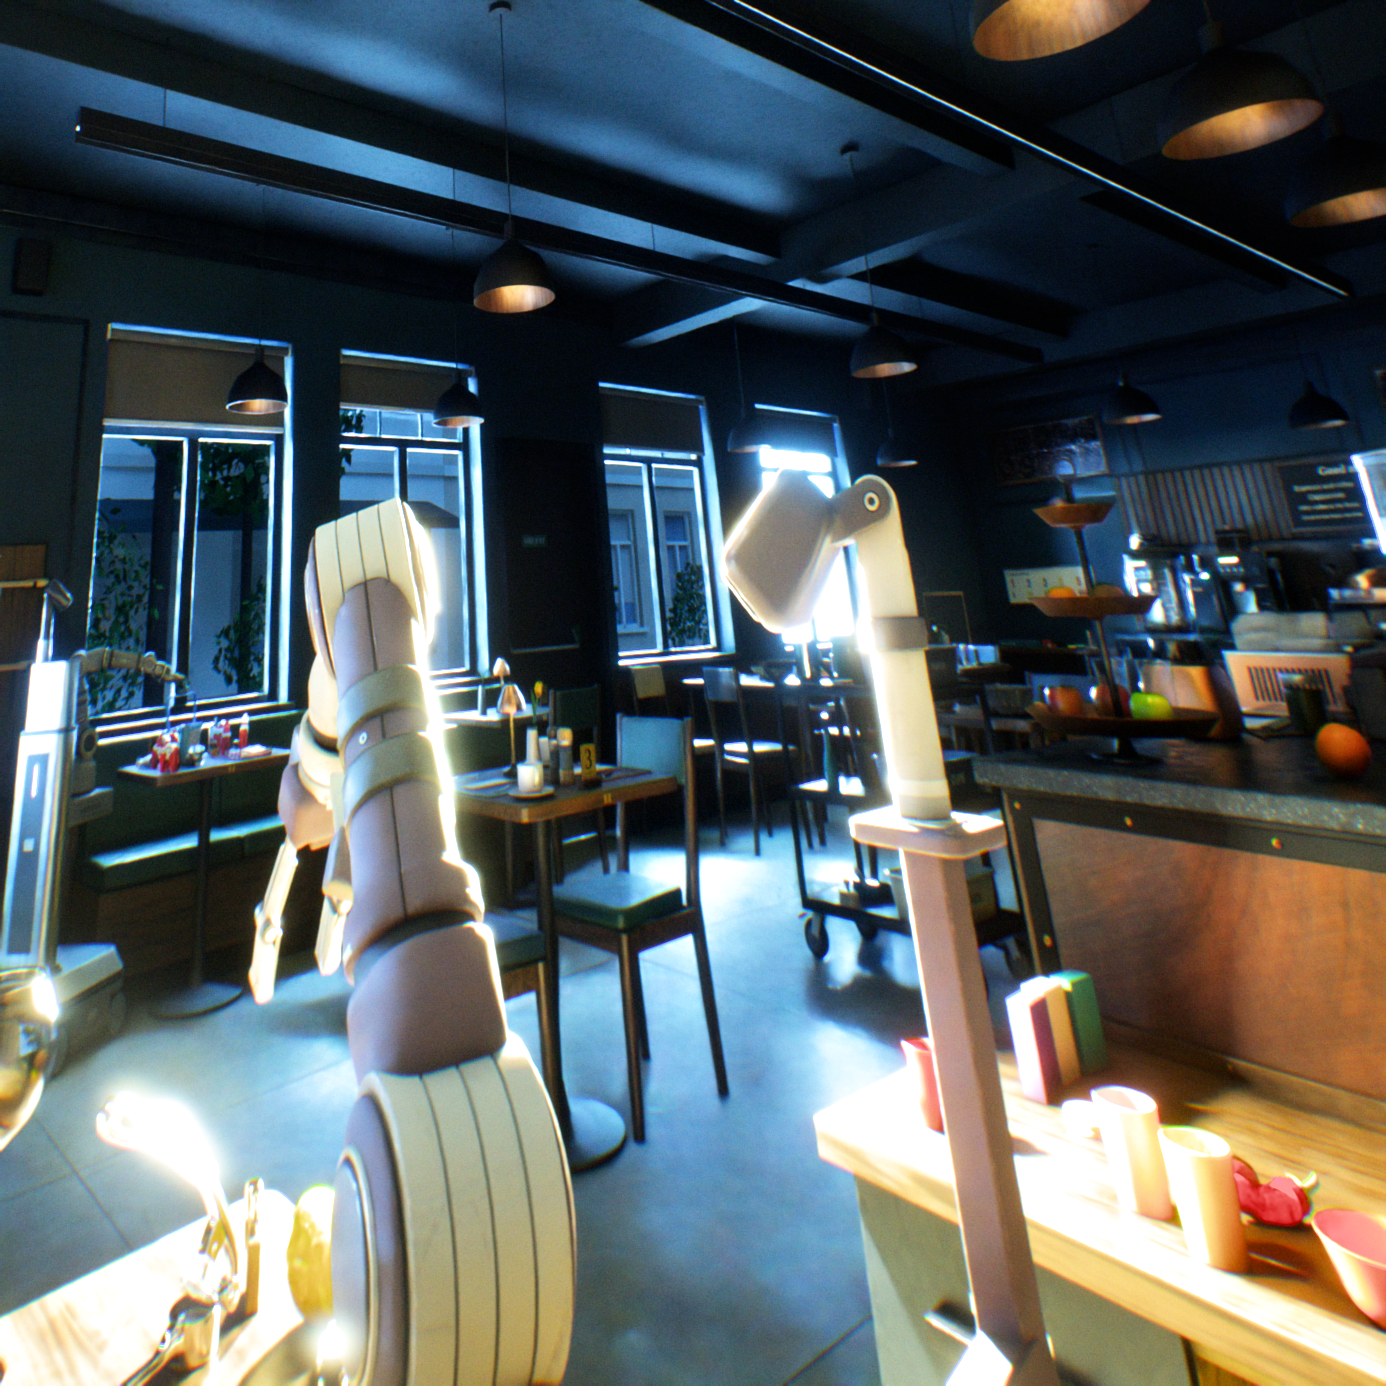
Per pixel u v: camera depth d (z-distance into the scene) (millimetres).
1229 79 2660
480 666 6680
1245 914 1810
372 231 6361
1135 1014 1922
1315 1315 1215
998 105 4320
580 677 7339
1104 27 2229
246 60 4370
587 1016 3980
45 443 5212
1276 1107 1686
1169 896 1897
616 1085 3410
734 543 579
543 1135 319
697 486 8589
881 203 6235
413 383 6830
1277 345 8590
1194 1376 1280
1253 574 8665
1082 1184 1468
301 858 5108
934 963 525
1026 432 10721
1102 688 2259
